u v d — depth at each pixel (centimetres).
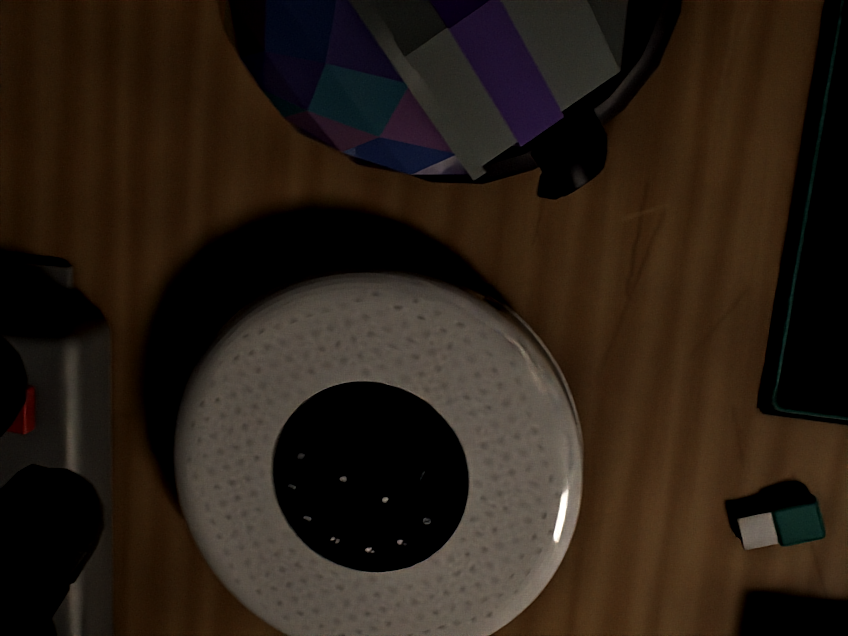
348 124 26.7
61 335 40.1
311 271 39.7
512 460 39.2
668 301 40.0
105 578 44.2
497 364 38.5
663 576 42.3
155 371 43.3
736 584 42.0
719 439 40.9
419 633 41.2
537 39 25.6
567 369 41.1
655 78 38.4
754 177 38.7
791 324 39.3
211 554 41.8
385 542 40.5
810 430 40.3
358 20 24.6
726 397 40.5
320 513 40.6
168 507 44.5
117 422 44.0
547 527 39.6
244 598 42.0
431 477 39.7
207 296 42.3
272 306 39.3
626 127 38.9
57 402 40.4
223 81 40.4
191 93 40.7
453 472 39.6
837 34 36.9
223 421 40.4
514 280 40.6
